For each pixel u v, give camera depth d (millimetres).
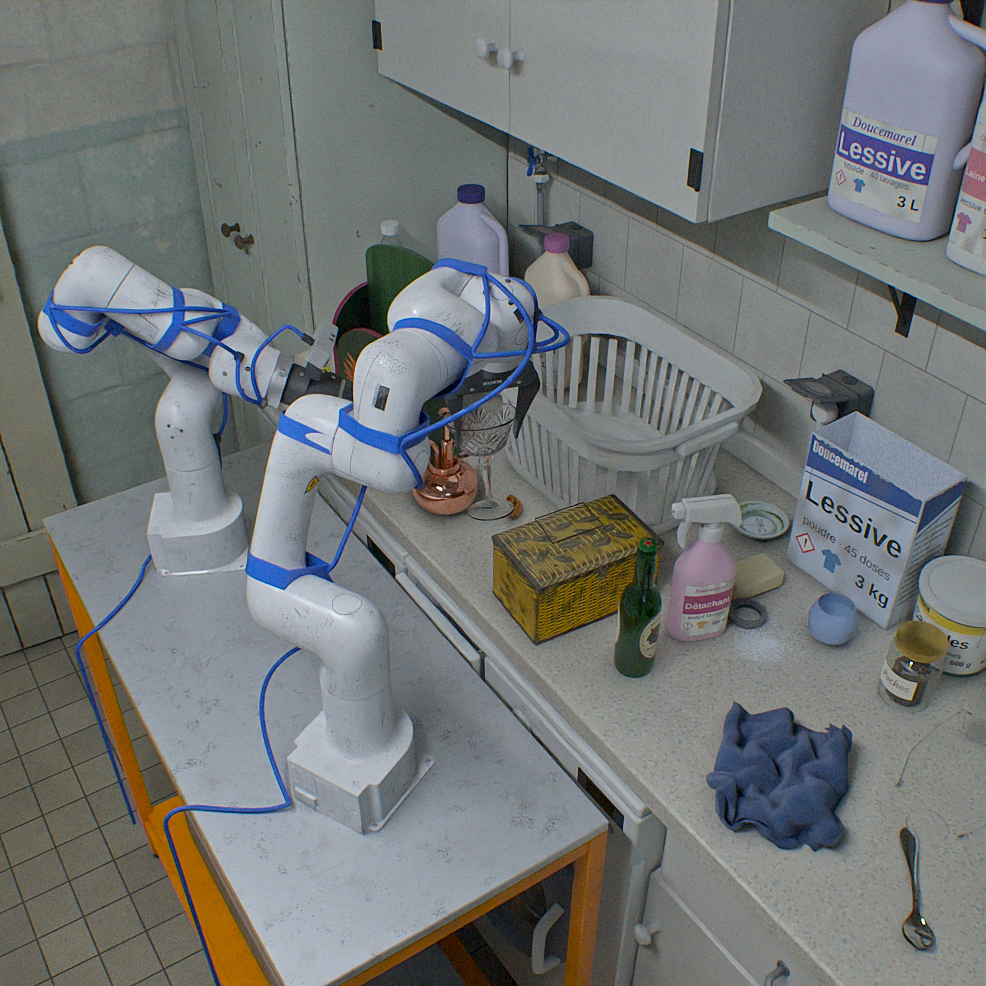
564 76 1492
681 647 1505
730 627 1538
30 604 2668
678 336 1800
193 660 1468
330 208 2068
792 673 1465
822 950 1130
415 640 1504
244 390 1444
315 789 1243
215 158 2325
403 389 1059
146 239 2489
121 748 2029
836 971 1109
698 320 1910
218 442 1590
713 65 1253
